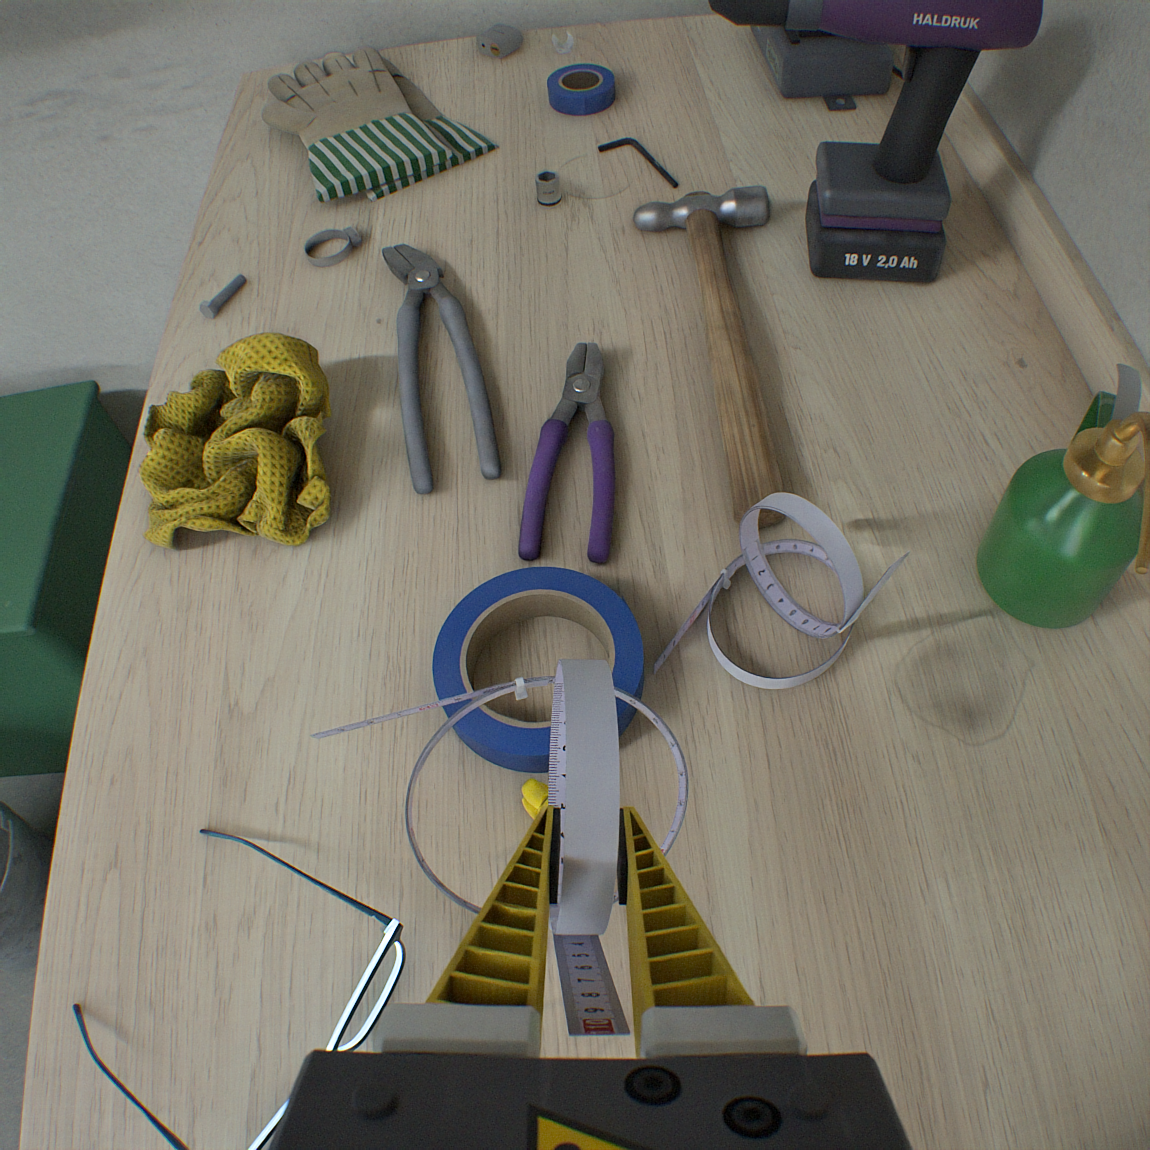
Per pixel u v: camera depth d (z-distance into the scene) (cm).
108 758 50.2
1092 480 43.0
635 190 74.0
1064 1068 39.2
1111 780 46.2
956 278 66.7
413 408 60.6
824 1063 13.1
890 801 46.6
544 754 46.4
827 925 43.6
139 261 116.4
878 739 48.4
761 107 80.0
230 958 44.1
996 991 41.3
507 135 79.5
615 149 77.3
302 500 56.1
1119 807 45.4
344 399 63.4
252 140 82.4
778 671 50.8
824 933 43.4
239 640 53.7
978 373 61.5
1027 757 47.3
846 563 44.6
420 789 48.4
